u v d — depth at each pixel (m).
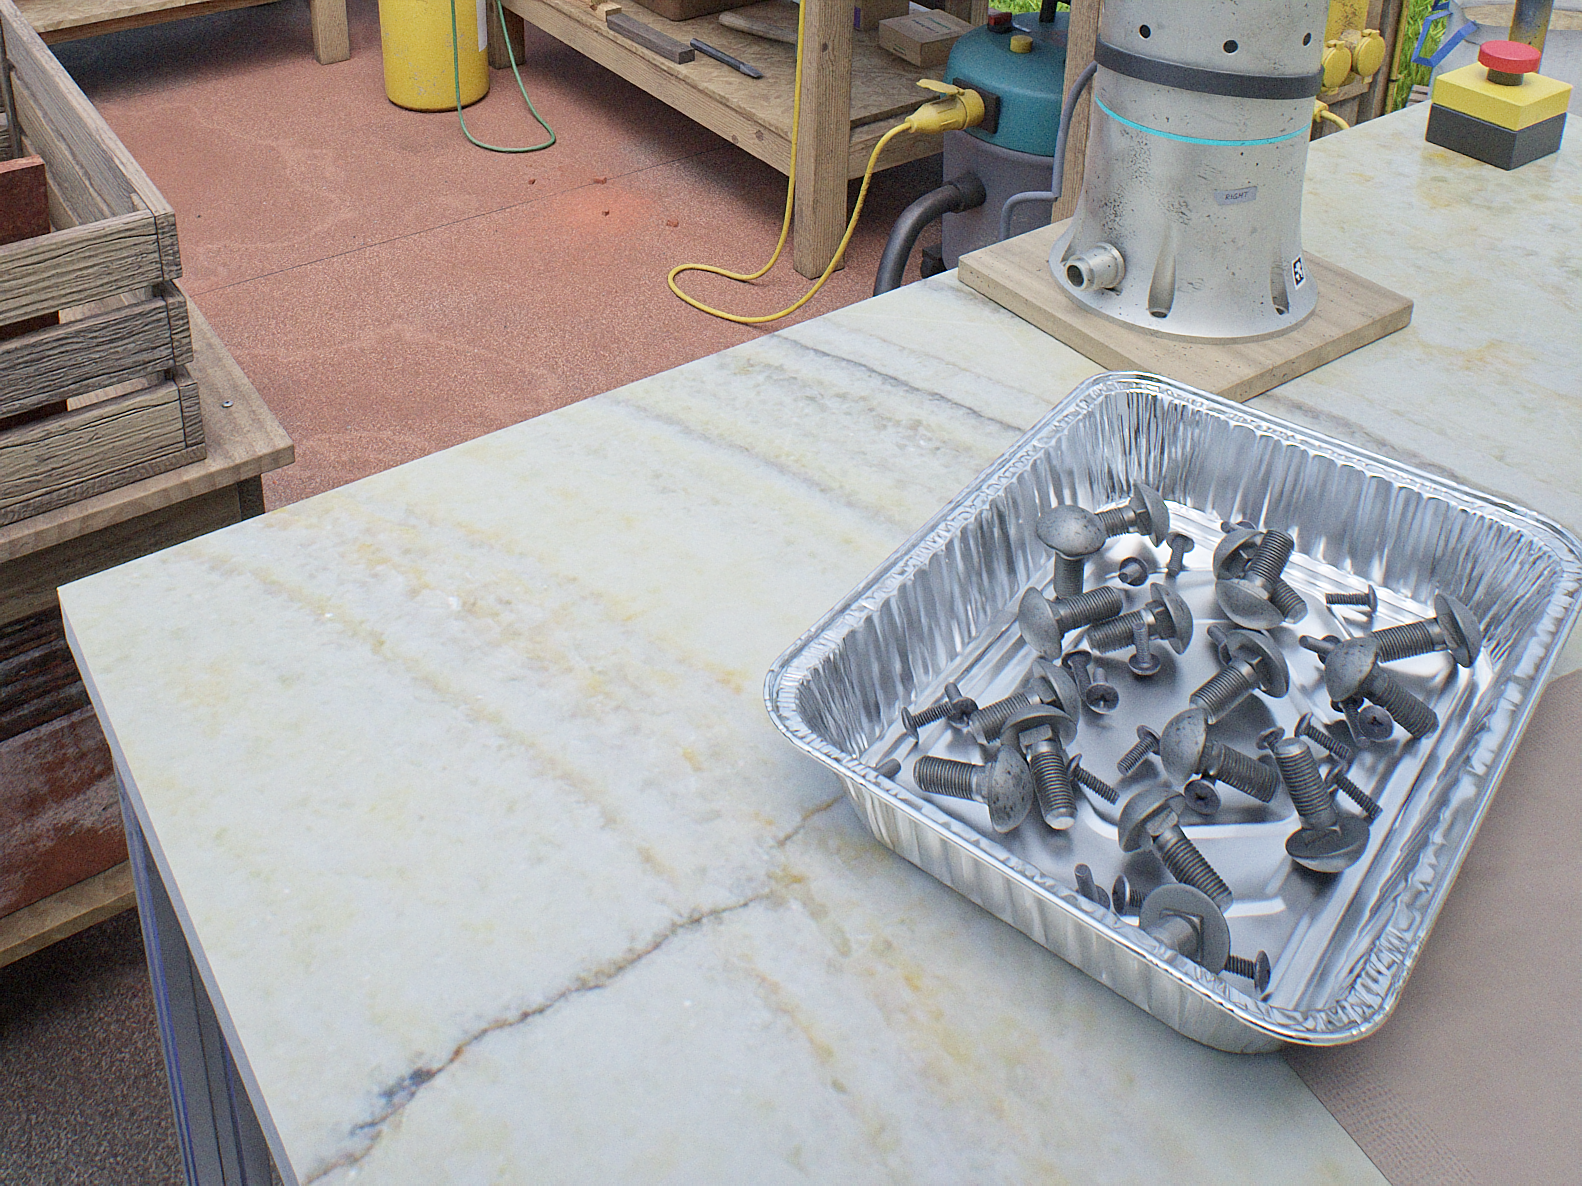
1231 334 0.916
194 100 3.395
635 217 2.846
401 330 2.495
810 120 2.526
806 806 0.634
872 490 0.824
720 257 2.702
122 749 0.670
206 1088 0.844
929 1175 0.498
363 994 0.560
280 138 3.202
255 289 2.623
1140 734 0.653
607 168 3.046
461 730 0.674
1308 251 1.057
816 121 2.519
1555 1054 0.531
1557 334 0.955
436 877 0.605
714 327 2.489
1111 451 0.809
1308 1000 0.549
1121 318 0.936
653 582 0.760
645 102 3.347
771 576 0.763
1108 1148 0.505
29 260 1.024
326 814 0.634
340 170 3.056
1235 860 0.604
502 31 3.508
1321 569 0.758
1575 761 0.647
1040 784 0.621
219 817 0.633
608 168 3.046
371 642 0.725
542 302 2.569
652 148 3.129
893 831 0.600
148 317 1.081
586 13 3.141
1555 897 0.588
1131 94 0.913
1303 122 0.904
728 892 0.597
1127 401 0.815
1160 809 0.593
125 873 1.356
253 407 1.200
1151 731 0.645
